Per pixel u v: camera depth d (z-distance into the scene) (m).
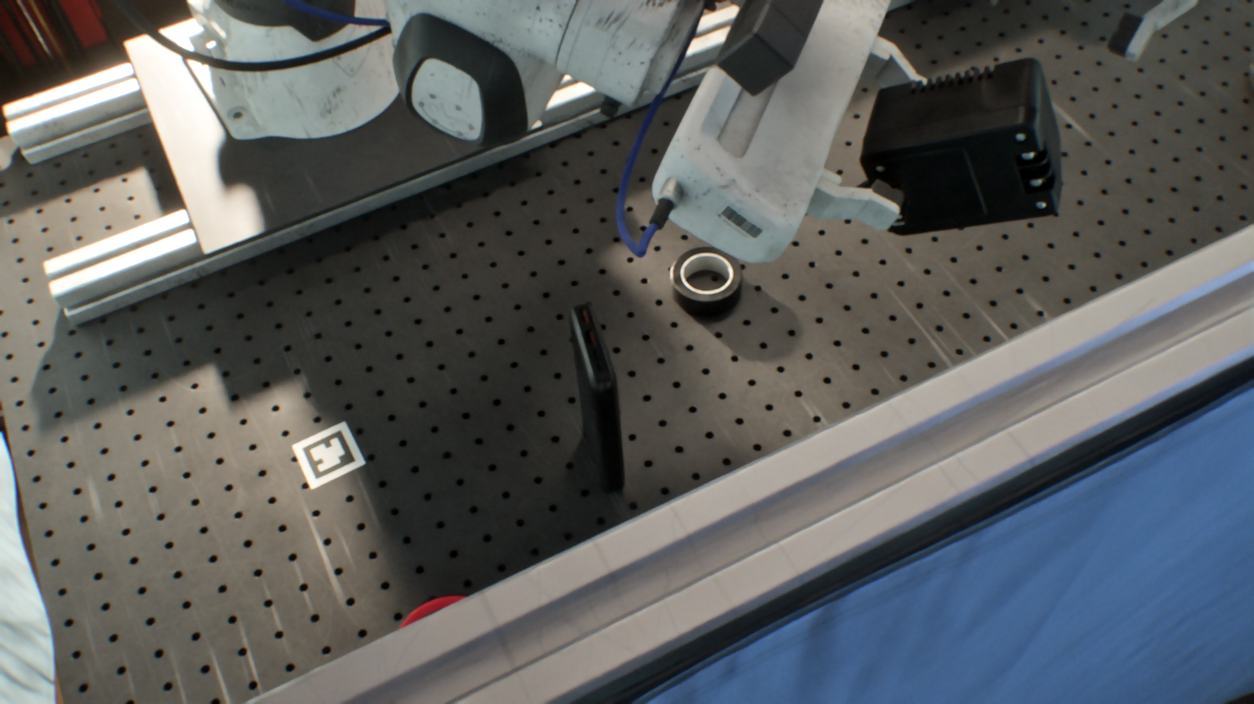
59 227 0.968
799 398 0.827
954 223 0.607
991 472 0.161
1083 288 0.871
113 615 0.758
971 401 0.169
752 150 0.551
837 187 0.564
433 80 0.624
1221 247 0.182
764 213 0.534
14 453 0.837
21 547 0.788
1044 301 0.866
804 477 0.162
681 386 0.839
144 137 1.027
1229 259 0.181
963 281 0.881
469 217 0.949
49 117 0.990
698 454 0.805
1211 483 0.205
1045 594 0.205
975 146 0.561
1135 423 0.170
